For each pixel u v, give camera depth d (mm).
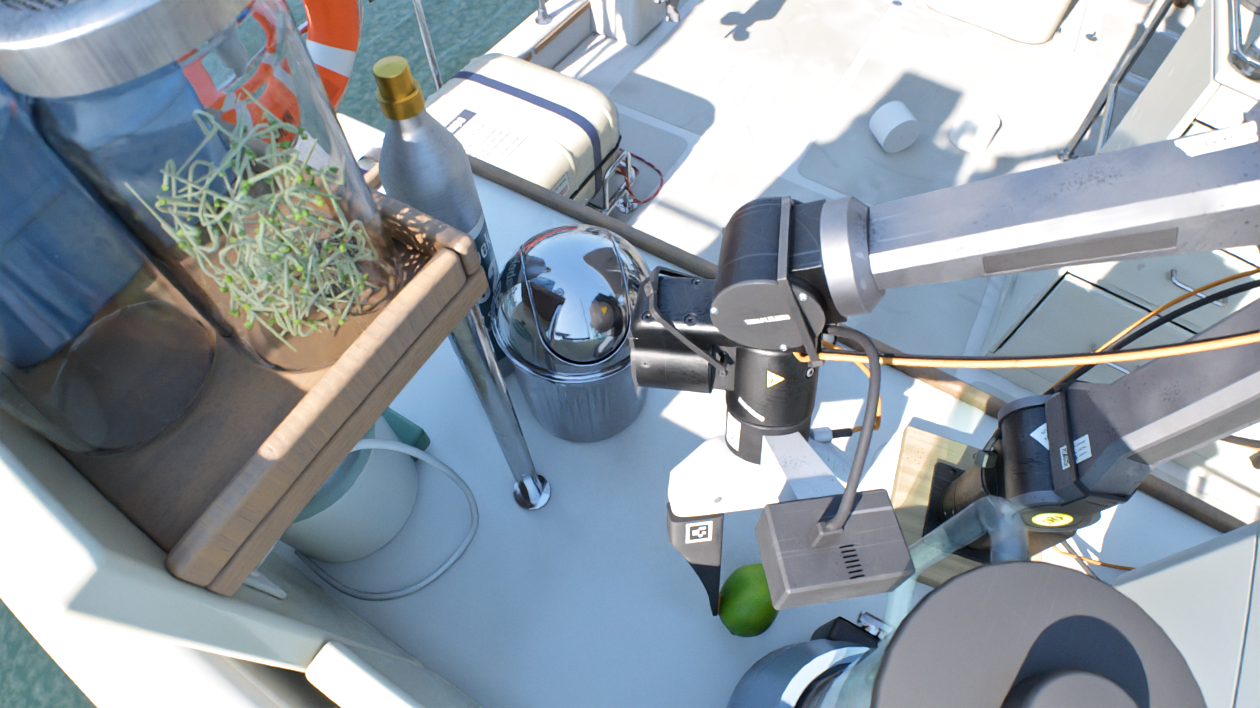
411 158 396
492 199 756
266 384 279
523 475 517
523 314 457
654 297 361
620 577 544
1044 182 253
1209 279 1122
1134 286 1229
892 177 2015
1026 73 2300
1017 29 2354
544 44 2166
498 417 423
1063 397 414
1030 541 494
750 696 430
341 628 389
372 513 497
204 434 267
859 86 2240
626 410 563
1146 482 561
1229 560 363
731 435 412
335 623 391
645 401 625
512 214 744
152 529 246
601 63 2303
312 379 280
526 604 533
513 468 504
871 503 325
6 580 353
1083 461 385
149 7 143
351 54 1430
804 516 320
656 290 363
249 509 236
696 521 441
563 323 449
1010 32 2377
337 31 1366
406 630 522
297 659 317
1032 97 2229
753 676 455
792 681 389
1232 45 914
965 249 262
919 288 1799
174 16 149
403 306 272
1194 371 321
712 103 2187
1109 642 209
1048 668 205
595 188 1756
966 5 2393
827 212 293
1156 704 198
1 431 217
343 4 1344
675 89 2225
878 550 310
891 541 313
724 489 425
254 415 271
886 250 280
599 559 551
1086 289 1301
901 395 627
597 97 1648
